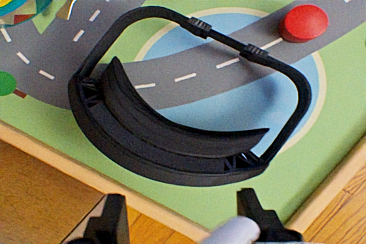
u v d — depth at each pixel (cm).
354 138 46.3
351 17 45.3
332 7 45.3
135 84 46.4
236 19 45.6
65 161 45.4
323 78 45.9
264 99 46.2
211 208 47.3
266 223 17.9
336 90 45.9
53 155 45.4
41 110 46.9
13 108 46.9
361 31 45.4
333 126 46.3
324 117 46.2
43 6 45.1
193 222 46.8
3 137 45.3
